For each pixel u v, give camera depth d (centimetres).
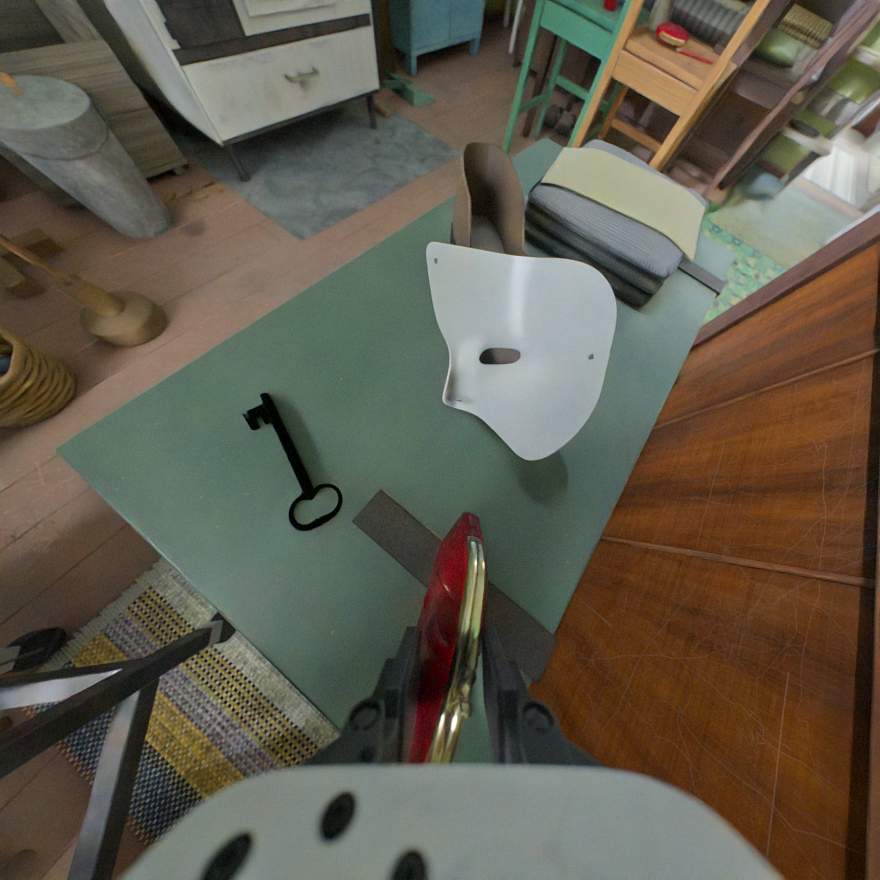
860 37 107.9
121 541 55.9
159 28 65.0
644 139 111.4
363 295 25.8
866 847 9.9
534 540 20.3
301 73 89.2
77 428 61.9
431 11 130.5
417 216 105.4
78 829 42.5
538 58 158.6
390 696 7.2
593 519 21.6
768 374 30.7
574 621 30.3
